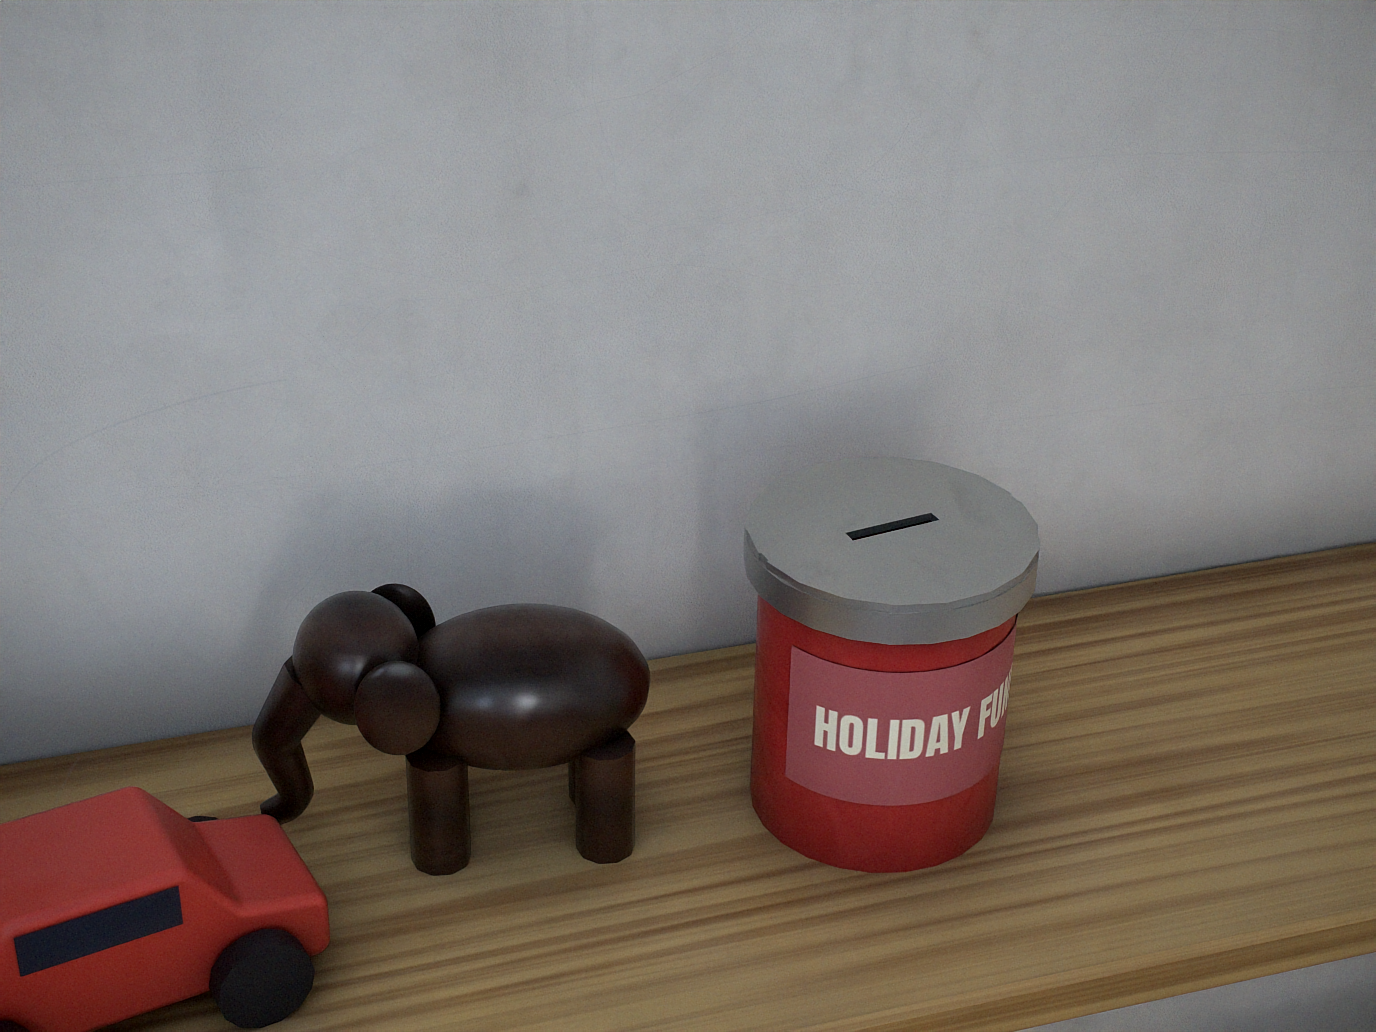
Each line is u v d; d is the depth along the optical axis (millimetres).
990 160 815
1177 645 893
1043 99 809
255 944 681
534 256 778
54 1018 665
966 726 743
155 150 718
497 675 728
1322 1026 1128
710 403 830
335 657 720
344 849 772
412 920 740
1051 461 893
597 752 748
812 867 767
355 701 720
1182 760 825
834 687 730
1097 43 804
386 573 824
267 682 832
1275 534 950
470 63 736
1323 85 843
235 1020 687
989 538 740
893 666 721
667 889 756
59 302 733
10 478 759
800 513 752
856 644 719
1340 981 1114
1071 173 829
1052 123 815
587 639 738
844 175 800
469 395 797
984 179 818
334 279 759
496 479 818
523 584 845
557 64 745
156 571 794
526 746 736
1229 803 802
